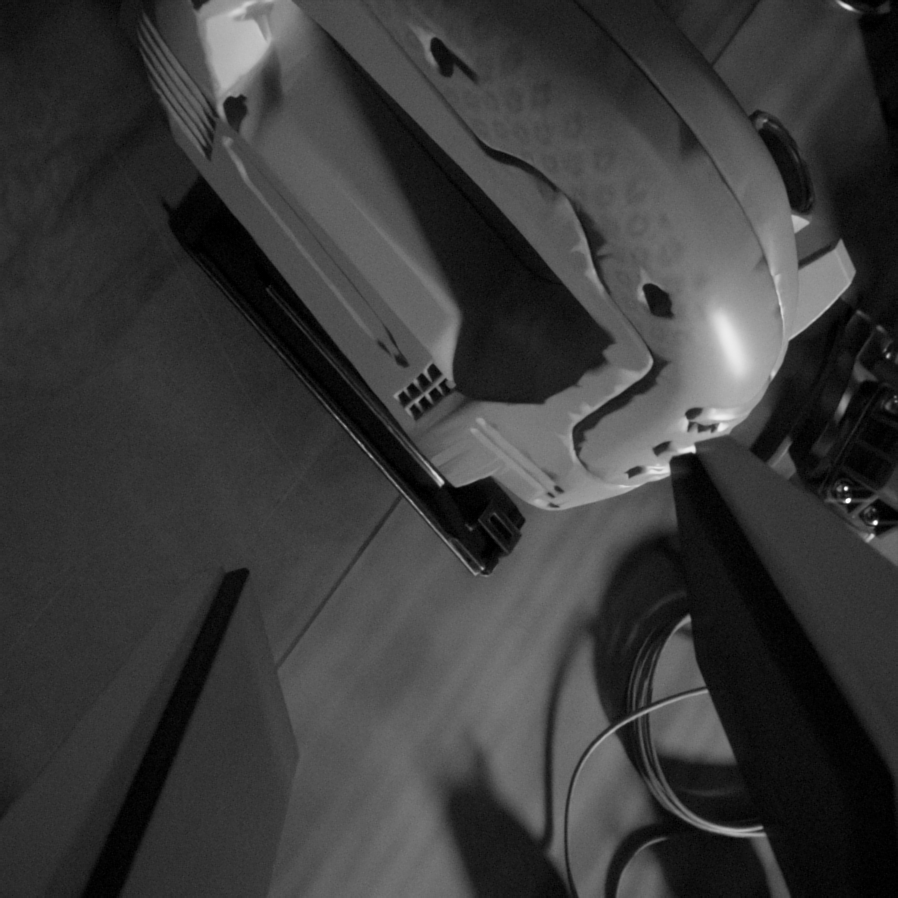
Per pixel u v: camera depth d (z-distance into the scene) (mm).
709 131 194
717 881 372
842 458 320
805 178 286
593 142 189
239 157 273
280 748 69
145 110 349
